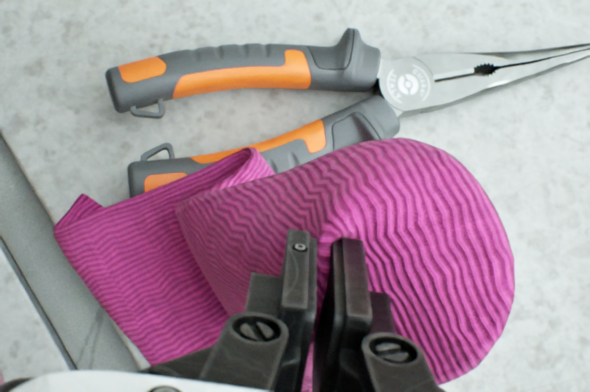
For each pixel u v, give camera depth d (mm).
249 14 389
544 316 373
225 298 271
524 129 391
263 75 360
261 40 387
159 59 353
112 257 342
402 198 194
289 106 382
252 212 232
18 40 376
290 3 392
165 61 352
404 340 157
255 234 224
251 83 364
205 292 354
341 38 374
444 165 200
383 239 195
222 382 135
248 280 232
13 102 370
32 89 372
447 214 193
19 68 373
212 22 386
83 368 361
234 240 234
